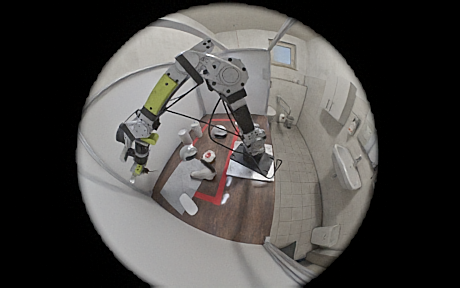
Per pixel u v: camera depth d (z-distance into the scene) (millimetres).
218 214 289
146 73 175
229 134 587
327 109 538
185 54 62
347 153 295
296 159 1261
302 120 1542
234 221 264
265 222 241
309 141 1311
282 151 1423
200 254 91
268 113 1403
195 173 376
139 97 214
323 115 767
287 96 1419
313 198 765
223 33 564
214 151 504
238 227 247
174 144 555
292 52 573
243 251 136
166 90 103
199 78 107
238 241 208
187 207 295
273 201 288
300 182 994
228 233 235
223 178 390
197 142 581
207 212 297
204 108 824
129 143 144
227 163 440
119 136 112
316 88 714
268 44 630
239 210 291
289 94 1358
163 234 105
